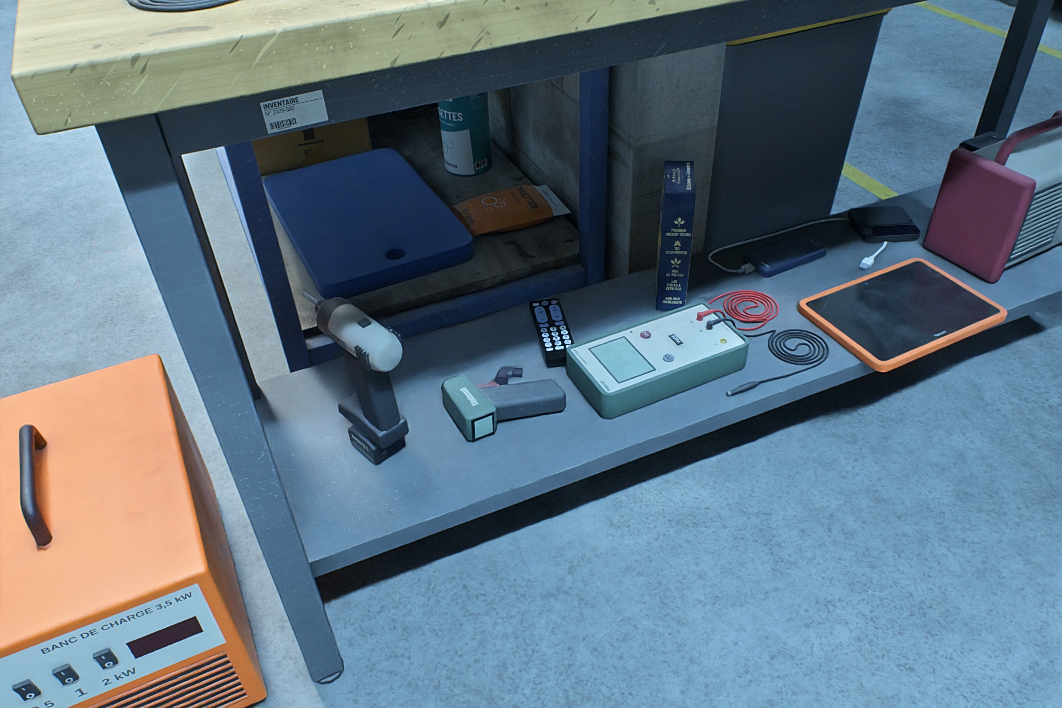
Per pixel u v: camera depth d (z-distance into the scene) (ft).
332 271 4.586
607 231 4.772
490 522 4.061
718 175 4.870
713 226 5.105
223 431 2.489
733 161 4.845
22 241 6.256
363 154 5.678
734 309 4.334
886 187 6.442
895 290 4.336
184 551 2.846
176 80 1.754
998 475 4.182
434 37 1.928
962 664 3.415
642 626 3.598
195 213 3.282
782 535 3.943
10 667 2.642
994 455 4.285
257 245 3.870
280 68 1.827
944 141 7.005
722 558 3.854
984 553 3.827
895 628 3.550
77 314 5.511
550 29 2.036
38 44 1.754
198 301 2.211
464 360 4.090
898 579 3.736
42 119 1.693
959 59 8.372
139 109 1.757
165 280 2.139
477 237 5.025
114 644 2.786
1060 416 4.484
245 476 2.625
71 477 3.129
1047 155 4.302
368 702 3.375
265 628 3.653
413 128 6.241
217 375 2.368
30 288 5.767
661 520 4.035
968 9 9.504
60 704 2.833
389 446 3.552
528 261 4.805
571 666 3.466
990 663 3.414
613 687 3.389
